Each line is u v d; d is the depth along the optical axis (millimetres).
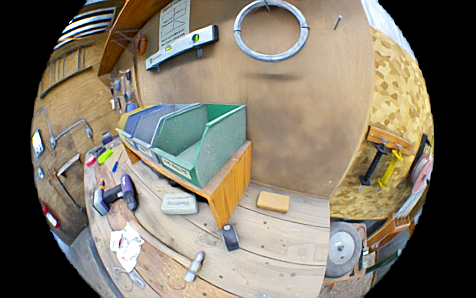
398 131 162
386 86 153
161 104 552
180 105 467
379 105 207
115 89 688
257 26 224
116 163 586
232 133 307
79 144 668
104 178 474
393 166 177
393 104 153
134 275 118
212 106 399
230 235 252
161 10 274
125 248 190
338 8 83
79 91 533
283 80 273
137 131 346
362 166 332
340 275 161
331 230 424
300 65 233
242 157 348
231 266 215
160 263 194
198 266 198
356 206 403
